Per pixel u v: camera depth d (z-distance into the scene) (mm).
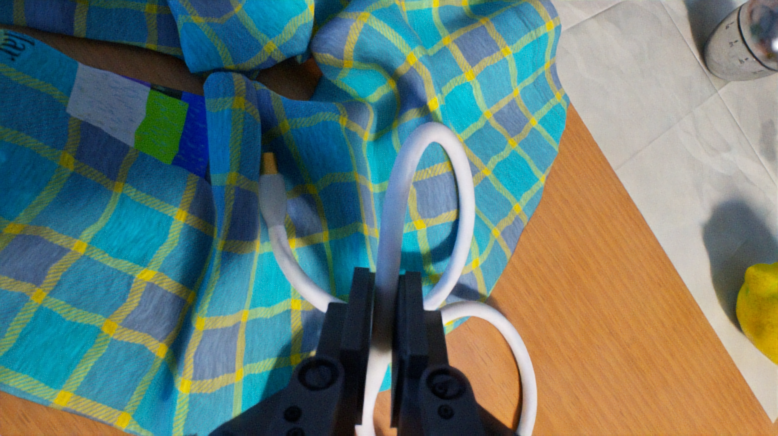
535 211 255
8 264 154
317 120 186
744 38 299
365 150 218
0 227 144
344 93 224
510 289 238
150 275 177
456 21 250
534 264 247
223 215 156
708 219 303
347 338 101
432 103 192
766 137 346
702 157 315
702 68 337
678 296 279
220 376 162
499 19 238
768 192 332
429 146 197
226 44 189
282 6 190
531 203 250
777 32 285
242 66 193
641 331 263
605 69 300
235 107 158
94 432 164
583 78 291
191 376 153
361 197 188
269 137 197
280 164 200
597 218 270
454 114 245
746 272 267
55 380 160
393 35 187
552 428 229
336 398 88
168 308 177
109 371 166
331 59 197
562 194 264
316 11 222
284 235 178
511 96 256
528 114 263
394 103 214
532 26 236
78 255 169
